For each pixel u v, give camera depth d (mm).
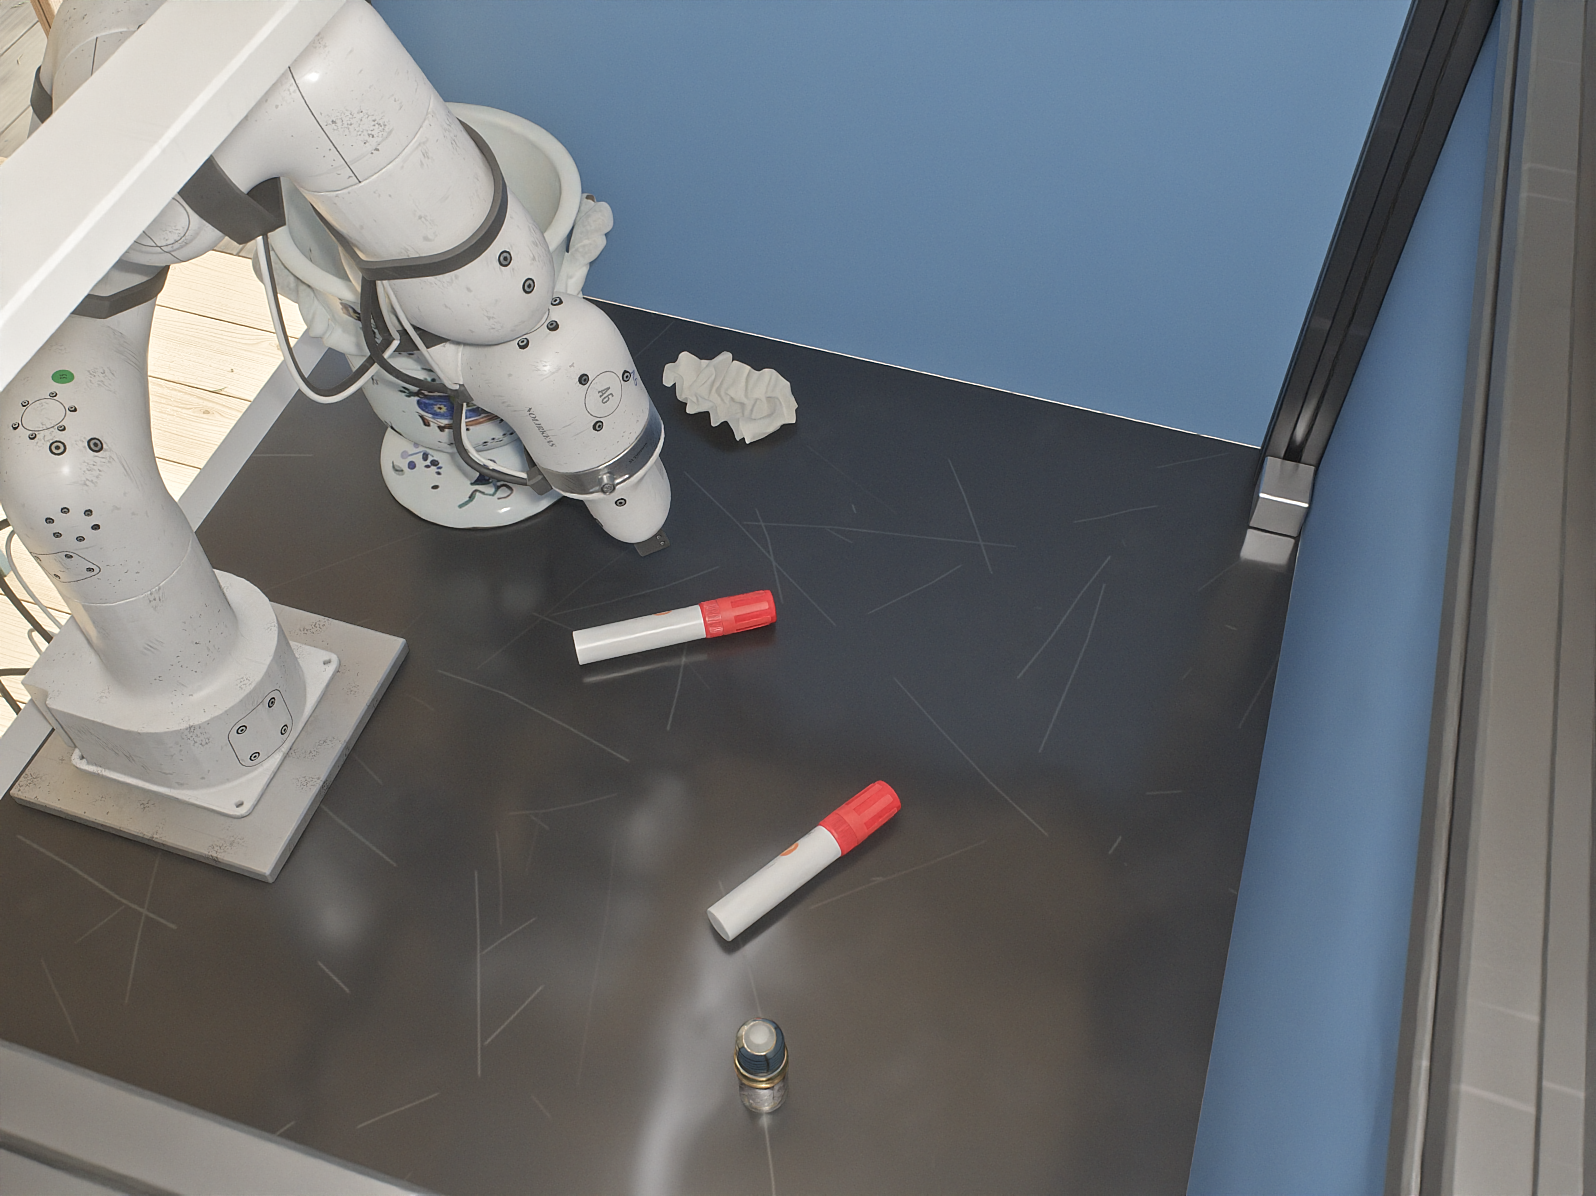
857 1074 887
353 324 978
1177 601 1088
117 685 939
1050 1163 856
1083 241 1078
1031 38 970
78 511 798
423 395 1023
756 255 1185
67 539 810
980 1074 887
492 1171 856
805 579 1103
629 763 1012
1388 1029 493
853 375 1225
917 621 1080
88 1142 263
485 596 1096
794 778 1005
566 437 858
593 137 1146
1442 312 748
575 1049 897
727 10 1024
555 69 1108
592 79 1104
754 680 1051
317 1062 894
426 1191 259
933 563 1110
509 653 1066
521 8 1076
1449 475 626
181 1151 262
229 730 948
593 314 844
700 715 1034
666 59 1070
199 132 416
